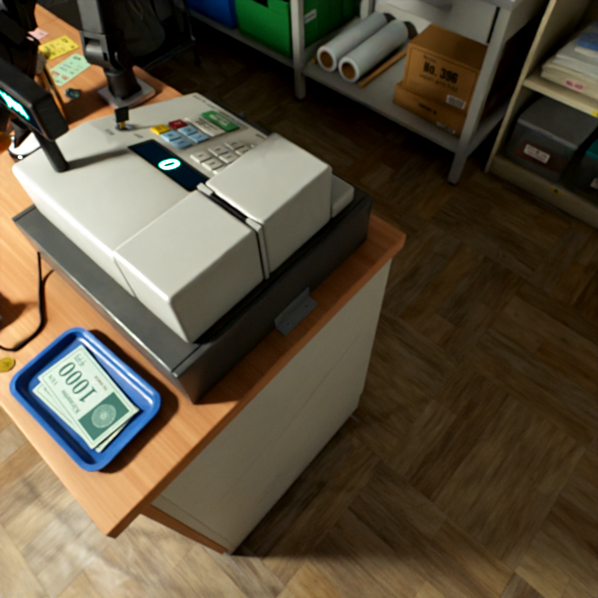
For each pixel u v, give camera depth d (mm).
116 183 675
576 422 1582
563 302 1823
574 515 1436
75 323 785
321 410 1232
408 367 1698
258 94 2527
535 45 1682
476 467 1516
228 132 800
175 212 617
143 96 1073
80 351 749
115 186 672
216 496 948
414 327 1782
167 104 831
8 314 797
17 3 742
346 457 1541
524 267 1911
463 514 1446
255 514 1338
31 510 1479
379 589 1349
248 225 611
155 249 587
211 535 1095
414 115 2142
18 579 1386
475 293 1853
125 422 690
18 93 549
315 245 726
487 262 1928
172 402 710
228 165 731
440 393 1646
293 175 648
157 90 1104
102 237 624
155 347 641
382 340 1756
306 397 1045
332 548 1406
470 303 1830
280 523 1445
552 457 1526
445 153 2261
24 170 694
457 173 2086
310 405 1113
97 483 653
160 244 590
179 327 602
